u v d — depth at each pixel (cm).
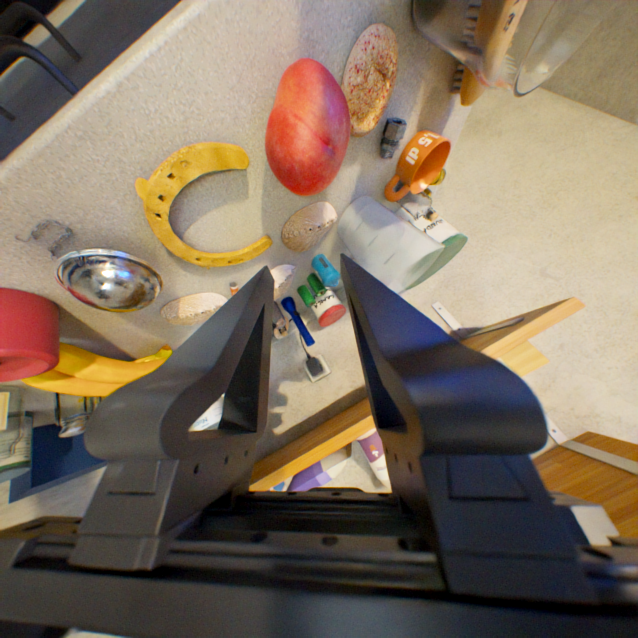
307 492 5.7
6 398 27.1
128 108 13.8
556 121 57.6
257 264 33.3
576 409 40.4
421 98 23.9
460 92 23.7
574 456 36.0
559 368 42.8
